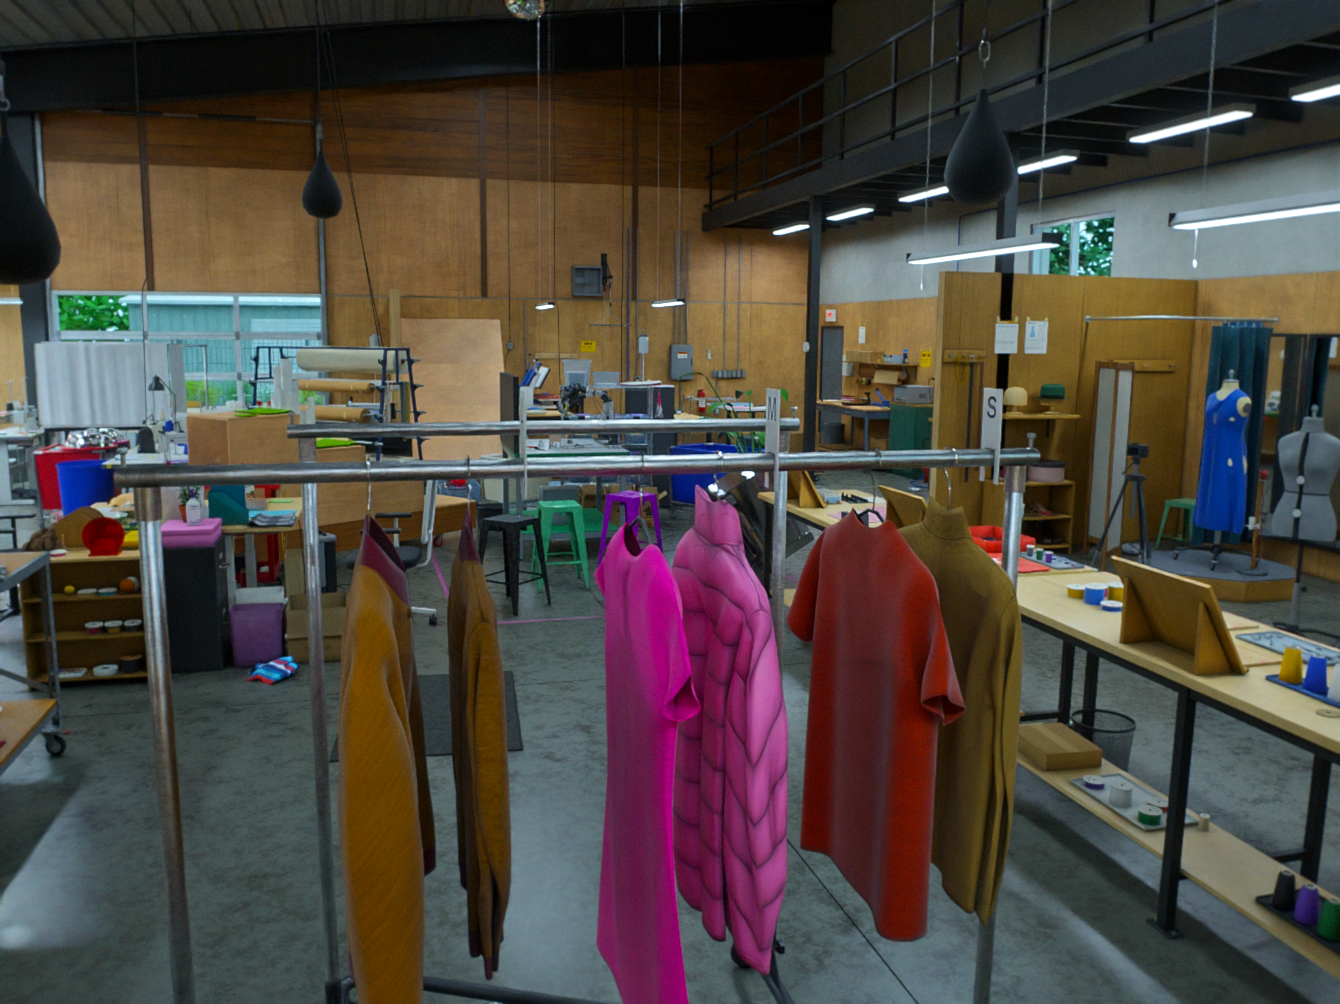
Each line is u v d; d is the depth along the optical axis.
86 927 3.238
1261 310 8.842
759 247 17.707
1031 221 12.030
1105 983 3.016
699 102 17.075
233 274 15.623
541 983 3.002
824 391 18.014
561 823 4.006
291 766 4.499
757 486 8.230
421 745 1.870
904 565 1.726
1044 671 5.913
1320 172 8.228
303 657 5.921
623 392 17.458
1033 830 3.977
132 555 5.422
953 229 13.705
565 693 5.477
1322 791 3.368
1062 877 3.625
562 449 8.900
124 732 4.849
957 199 5.777
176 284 15.437
